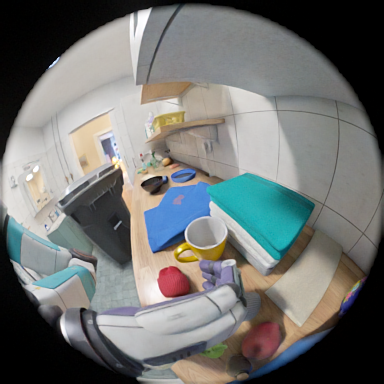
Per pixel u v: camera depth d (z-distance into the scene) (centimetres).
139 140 135.1
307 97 9.8
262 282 17.5
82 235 122.9
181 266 26.3
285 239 11.7
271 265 15.0
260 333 5.5
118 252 105.5
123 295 76.5
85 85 55.2
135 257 30.2
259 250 16.7
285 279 14.8
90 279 11.1
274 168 32.5
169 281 18.8
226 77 12.5
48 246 7.7
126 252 113.4
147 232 37.8
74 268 9.8
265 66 6.2
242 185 26.3
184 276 21.2
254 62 6.0
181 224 33.6
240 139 41.2
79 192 63.3
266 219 15.8
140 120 122.9
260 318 10.2
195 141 76.2
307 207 14.6
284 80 8.1
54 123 60.5
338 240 11.6
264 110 24.8
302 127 16.8
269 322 7.1
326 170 14.7
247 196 22.2
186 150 97.5
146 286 21.7
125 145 160.7
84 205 65.6
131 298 74.8
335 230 13.3
